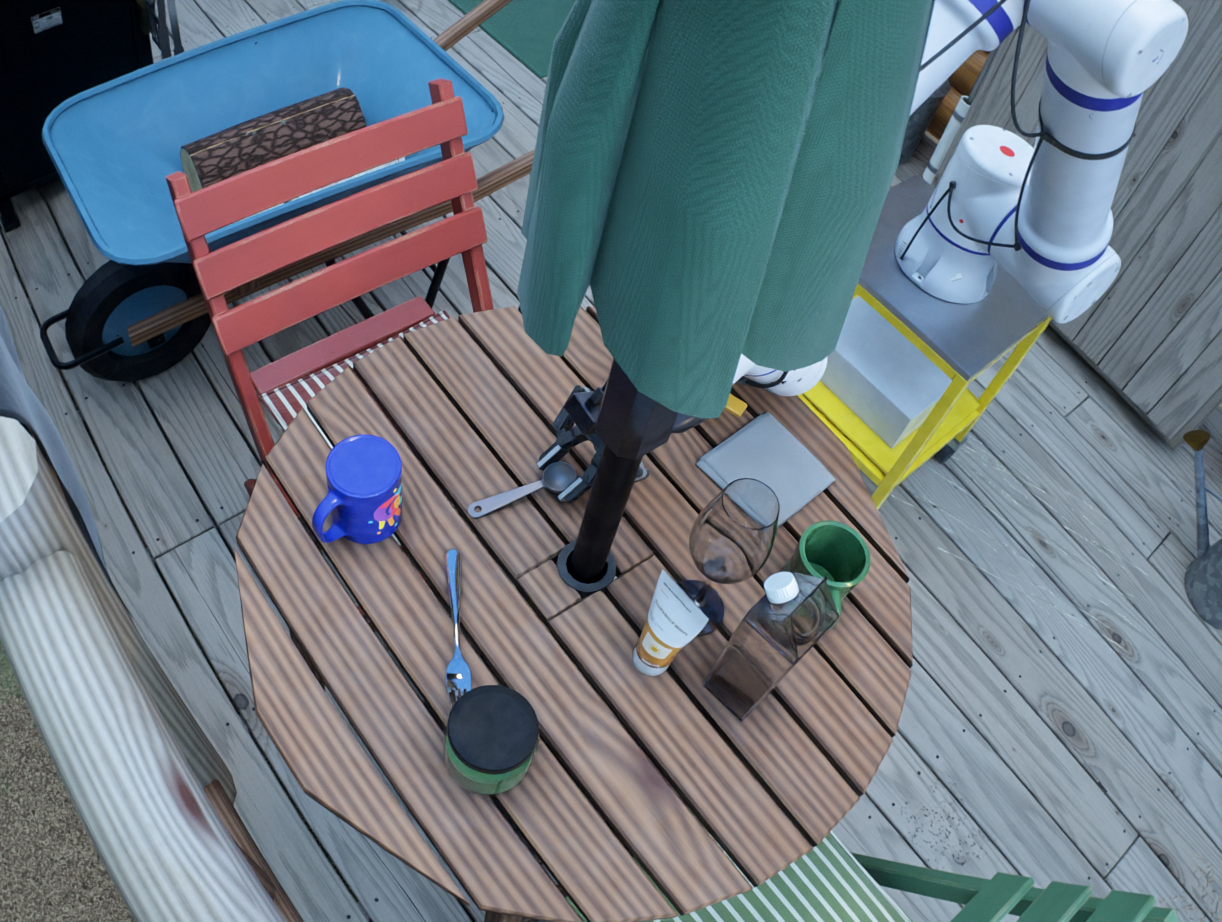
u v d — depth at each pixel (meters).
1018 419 2.359
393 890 1.560
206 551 1.841
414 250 1.435
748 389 1.306
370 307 2.231
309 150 1.264
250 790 1.610
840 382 1.972
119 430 1.954
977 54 2.709
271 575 1.059
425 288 2.287
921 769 1.818
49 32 1.884
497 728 0.910
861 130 0.517
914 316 1.671
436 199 1.419
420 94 1.946
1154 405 2.293
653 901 0.931
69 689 0.738
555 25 2.994
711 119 0.499
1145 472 2.340
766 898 1.171
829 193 0.548
